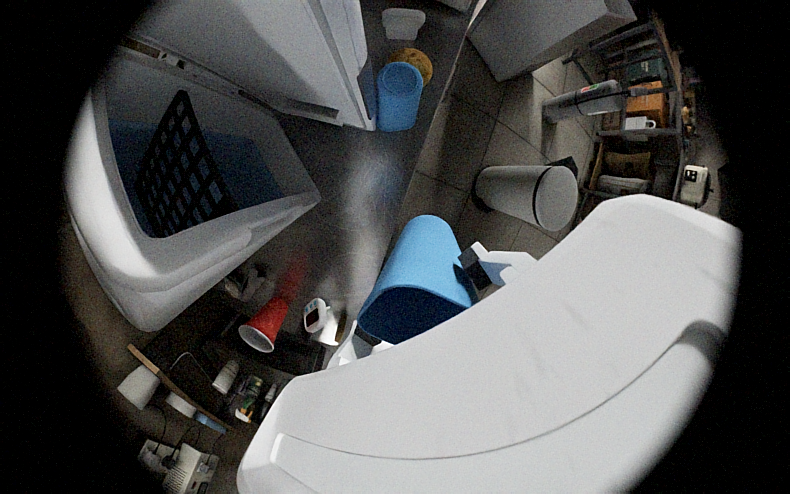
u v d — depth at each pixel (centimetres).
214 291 31.4
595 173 102.3
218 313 55.2
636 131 53.3
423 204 113.6
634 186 66.1
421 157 102.5
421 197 111.8
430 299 13.7
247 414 69.6
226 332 60.9
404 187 26.9
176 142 8.0
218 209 8.6
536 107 90.1
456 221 119.7
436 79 20.7
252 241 10.8
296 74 8.0
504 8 34.9
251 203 22.1
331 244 29.4
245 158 19.5
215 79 7.4
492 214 119.8
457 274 8.8
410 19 12.9
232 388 46.9
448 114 92.9
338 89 9.9
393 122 20.2
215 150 14.2
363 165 25.2
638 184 62.2
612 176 88.7
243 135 16.3
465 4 12.6
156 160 6.0
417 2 14.2
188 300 8.6
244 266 29.5
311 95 11.8
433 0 13.9
